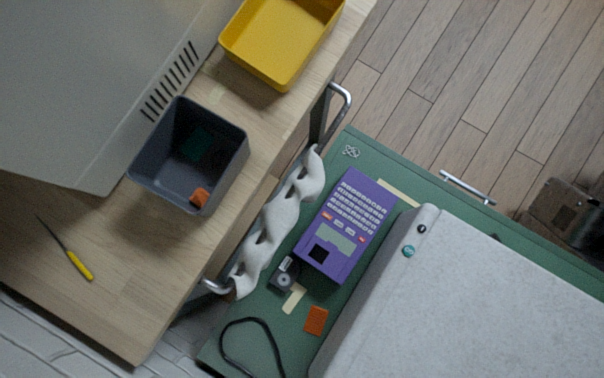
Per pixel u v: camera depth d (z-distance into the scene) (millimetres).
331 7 712
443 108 1631
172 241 661
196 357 871
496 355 637
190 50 631
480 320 642
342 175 860
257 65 700
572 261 842
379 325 645
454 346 639
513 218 1573
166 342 852
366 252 839
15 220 665
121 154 621
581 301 643
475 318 643
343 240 785
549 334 639
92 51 456
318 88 698
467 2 1691
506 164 1601
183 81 663
